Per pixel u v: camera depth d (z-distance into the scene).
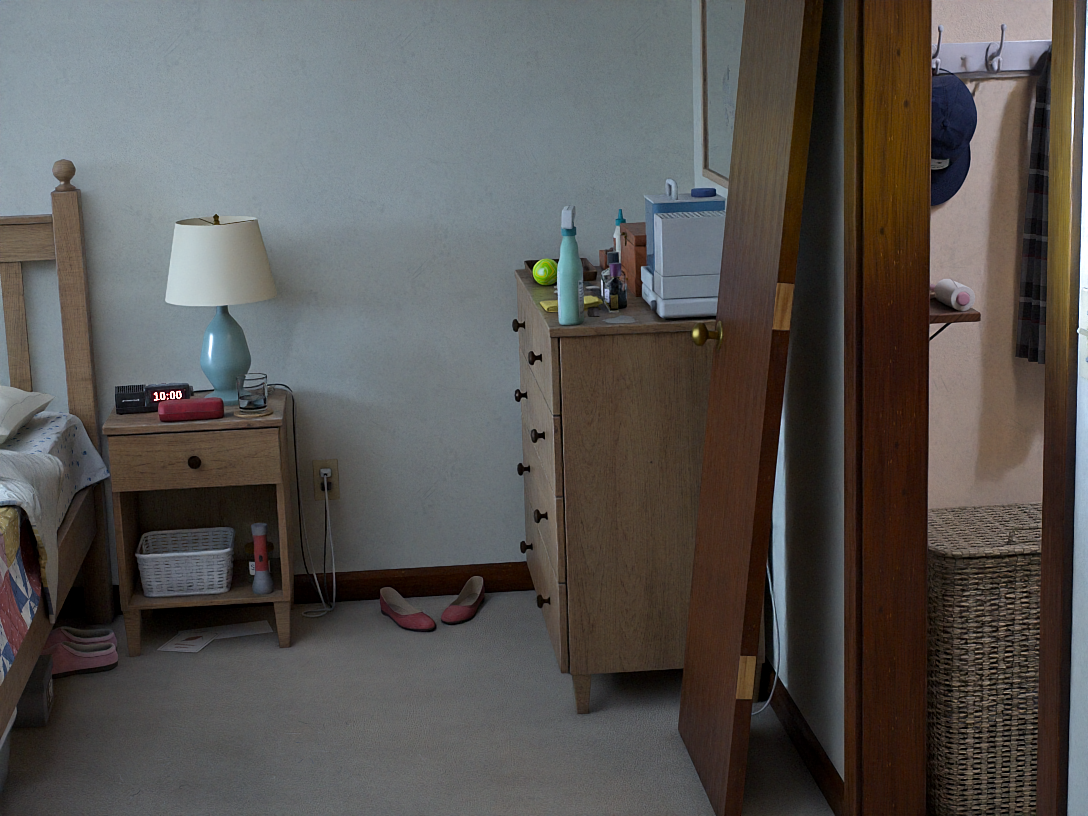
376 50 5.310
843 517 3.921
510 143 5.394
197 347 5.428
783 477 4.477
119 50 5.249
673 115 5.419
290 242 5.393
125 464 5.050
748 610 3.919
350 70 5.315
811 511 4.206
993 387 4.144
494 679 4.936
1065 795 2.704
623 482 4.567
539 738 4.542
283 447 5.211
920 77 3.593
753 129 4.083
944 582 3.873
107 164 5.306
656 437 4.552
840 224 3.822
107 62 5.252
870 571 3.777
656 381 4.525
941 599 3.887
